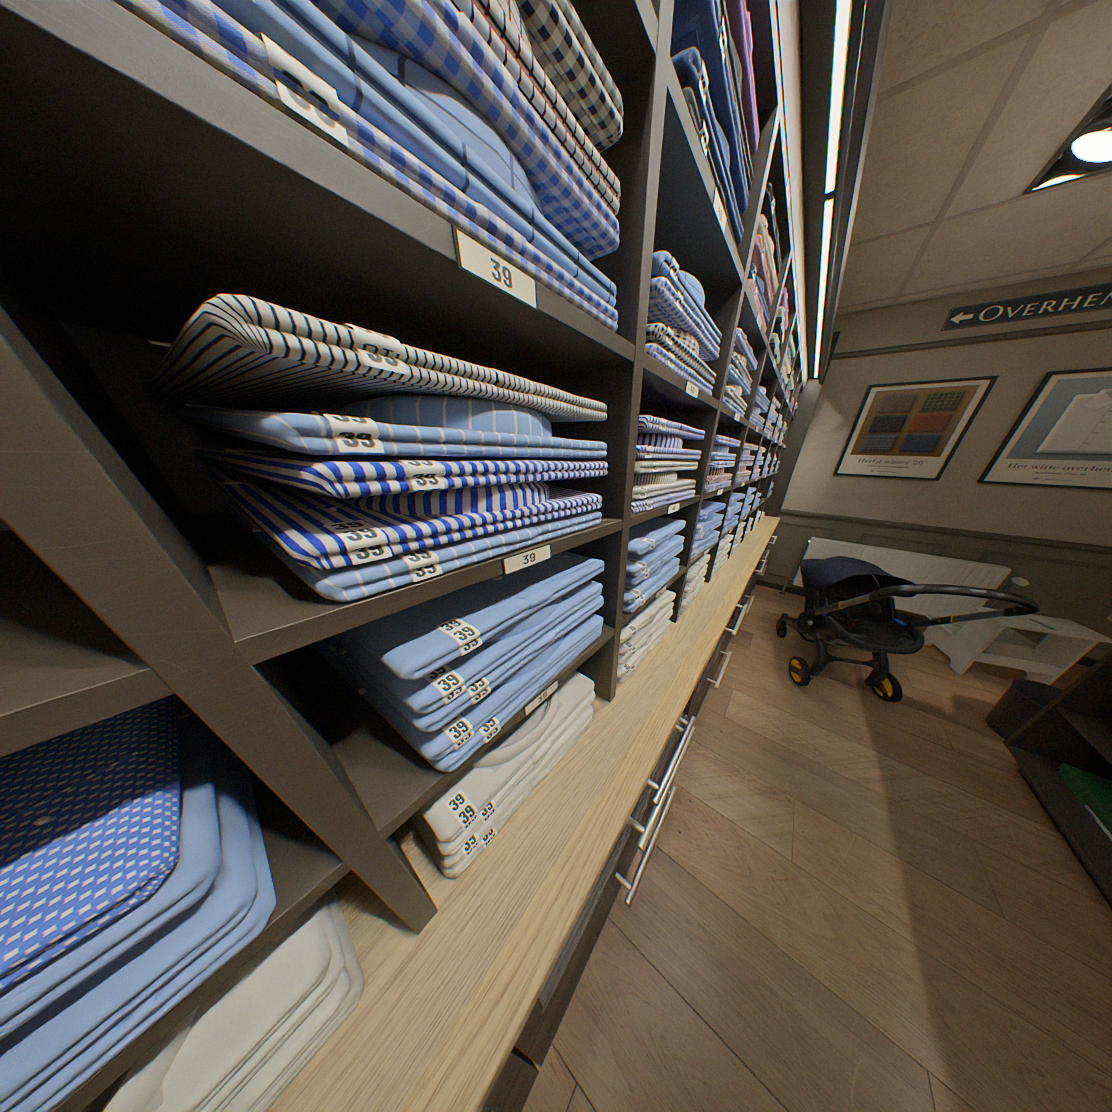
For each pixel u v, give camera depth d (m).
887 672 1.312
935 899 0.746
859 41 0.355
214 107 0.079
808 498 2.139
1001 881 0.783
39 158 0.091
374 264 0.138
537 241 0.166
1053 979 0.635
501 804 0.325
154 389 0.211
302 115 0.090
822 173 0.519
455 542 0.189
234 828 0.164
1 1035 0.094
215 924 0.132
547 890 0.285
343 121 0.098
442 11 0.108
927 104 0.704
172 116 0.077
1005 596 0.844
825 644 1.386
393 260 0.134
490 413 0.177
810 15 0.336
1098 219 1.008
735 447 0.796
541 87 0.144
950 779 1.033
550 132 0.152
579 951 0.461
